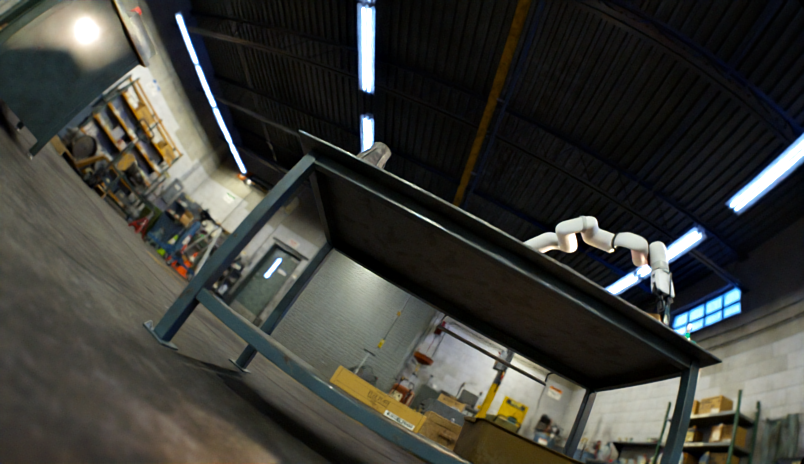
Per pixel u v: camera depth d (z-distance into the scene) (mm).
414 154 5960
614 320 917
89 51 1125
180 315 849
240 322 858
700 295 3959
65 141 3096
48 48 907
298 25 4782
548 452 918
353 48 4636
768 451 1521
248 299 7396
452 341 7075
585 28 2736
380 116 5635
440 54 4042
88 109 4362
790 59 1500
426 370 6730
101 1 1027
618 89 3050
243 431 646
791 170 1586
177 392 570
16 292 304
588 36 2811
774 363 2028
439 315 7362
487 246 1027
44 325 321
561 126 3872
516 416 6248
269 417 931
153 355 652
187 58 6262
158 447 328
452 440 2351
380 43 4247
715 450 2087
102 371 380
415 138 5608
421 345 6999
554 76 3419
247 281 7588
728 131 2464
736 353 2691
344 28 4401
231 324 853
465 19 3428
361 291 7492
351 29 4402
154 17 4908
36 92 957
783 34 1403
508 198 5492
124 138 5796
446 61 4070
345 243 1766
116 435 275
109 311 641
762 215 2687
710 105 2415
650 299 5138
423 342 7035
